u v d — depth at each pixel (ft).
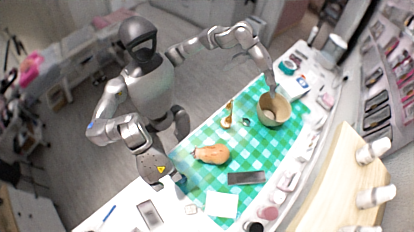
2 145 2.306
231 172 1.882
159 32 8.656
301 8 9.871
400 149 0.519
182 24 9.340
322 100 2.642
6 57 2.234
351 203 0.440
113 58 6.830
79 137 4.780
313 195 0.489
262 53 1.238
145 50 1.665
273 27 7.469
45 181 3.550
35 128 3.990
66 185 3.745
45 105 5.256
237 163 2.026
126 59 6.900
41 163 3.855
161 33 8.600
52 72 3.844
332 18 14.511
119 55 7.324
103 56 6.534
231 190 1.828
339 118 2.058
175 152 2.034
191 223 1.575
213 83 6.705
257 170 1.918
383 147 0.403
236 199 1.768
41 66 3.694
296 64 3.339
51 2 5.146
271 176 1.954
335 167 0.533
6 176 1.664
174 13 9.998
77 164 4.241
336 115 2.269
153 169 1.118
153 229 1.479
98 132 1.143
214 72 7.074
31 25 4.879
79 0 7.081
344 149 0.583
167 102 2.373
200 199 1.742
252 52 1.270
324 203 0.451
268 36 8.050
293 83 2.676
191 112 5.844
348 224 0.388
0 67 3.008
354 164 0.542
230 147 2.141
